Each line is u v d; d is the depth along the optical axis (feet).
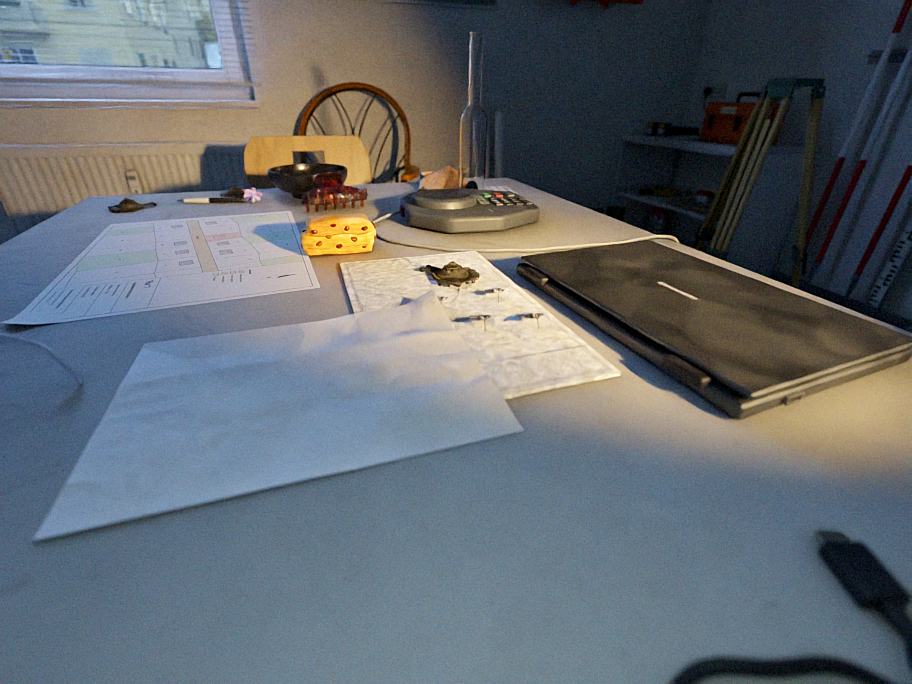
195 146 6.441
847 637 0.628
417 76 7.366
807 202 5.437
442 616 0.647
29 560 0.715
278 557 0.725
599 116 8.715
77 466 0.892
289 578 0.694
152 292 1.665
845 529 0.786
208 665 0.588
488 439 0.980
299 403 1.078
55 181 6.127
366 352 1.275
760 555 0.739
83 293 1.649
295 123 7.114
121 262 1.950
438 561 0.723
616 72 8.418
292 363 1.238
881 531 0.783
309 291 1.695
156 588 0.678
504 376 1.178
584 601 0.668
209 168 6.638
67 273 1.826
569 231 2.489
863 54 6.311
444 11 7.063
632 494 0.849
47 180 6.081
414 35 7.083
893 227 6.274
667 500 0.838
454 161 8.209
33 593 0.669
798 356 1.151
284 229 2.450
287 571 0.704
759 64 7.702
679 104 9.154
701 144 7.233
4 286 1.701
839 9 6.501
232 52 6.738
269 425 1.007
